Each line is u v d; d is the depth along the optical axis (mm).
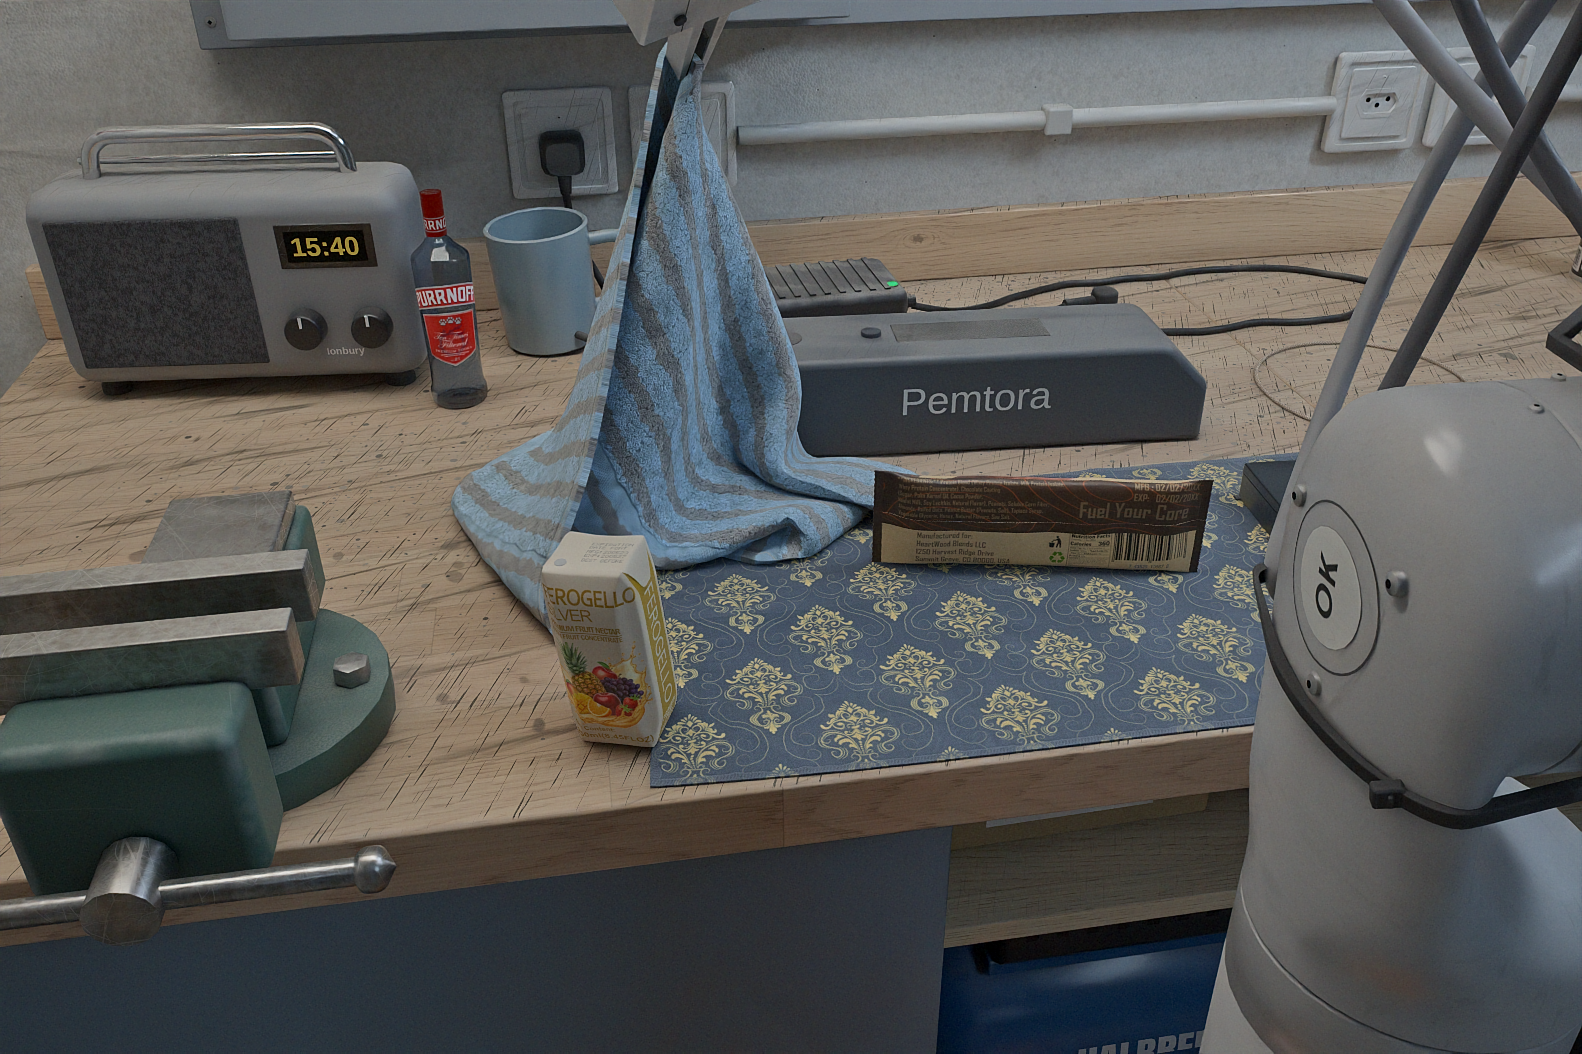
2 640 501
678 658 694
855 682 676
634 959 721
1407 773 291
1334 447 306
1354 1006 336
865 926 738
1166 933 1266
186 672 508
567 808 599
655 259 704
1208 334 1068
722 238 746
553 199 1105
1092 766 638
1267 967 360
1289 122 1180
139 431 932
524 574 715
